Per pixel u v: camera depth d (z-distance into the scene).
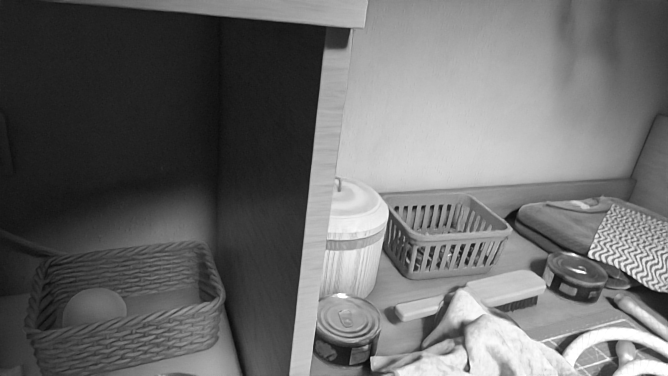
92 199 0.624
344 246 0.556
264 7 0.222
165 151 0.633
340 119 0.284
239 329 0.564
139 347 0.511
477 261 0.703
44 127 0.566
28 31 0.519
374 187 0.792
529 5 0.751
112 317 0.519
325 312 0.539
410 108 0.751
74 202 0.617
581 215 0.846
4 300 0.595
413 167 0.805
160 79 0.591
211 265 0.590
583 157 0.960
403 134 0.767
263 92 0.395
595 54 0.850
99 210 0.634
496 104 0.814
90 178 0.611
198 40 0.588
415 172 0.811
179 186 0.662
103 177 0.617
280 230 0.366
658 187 0.990
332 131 0.285
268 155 0.390
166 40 0.575
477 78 0.775
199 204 0.685
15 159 0.569
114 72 0.568
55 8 0.519
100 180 0.617
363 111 0.721
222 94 0.595
